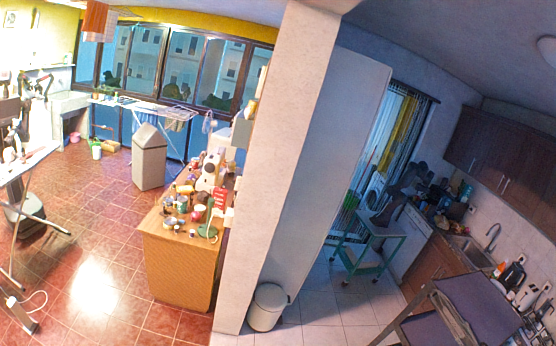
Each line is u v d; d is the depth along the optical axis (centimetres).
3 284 77.8
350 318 181.2
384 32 173.2
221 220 153.8
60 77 274.4
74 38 273.7
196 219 140.9
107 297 131.6
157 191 281.2
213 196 149.7
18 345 50.1
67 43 261.5
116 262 164.5
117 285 145.3
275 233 143.4
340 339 158.3
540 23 42.2
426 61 196.6
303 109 83.6
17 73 174.2
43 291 102.0
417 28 132.7
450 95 209.9
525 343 60.7
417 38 152.1
